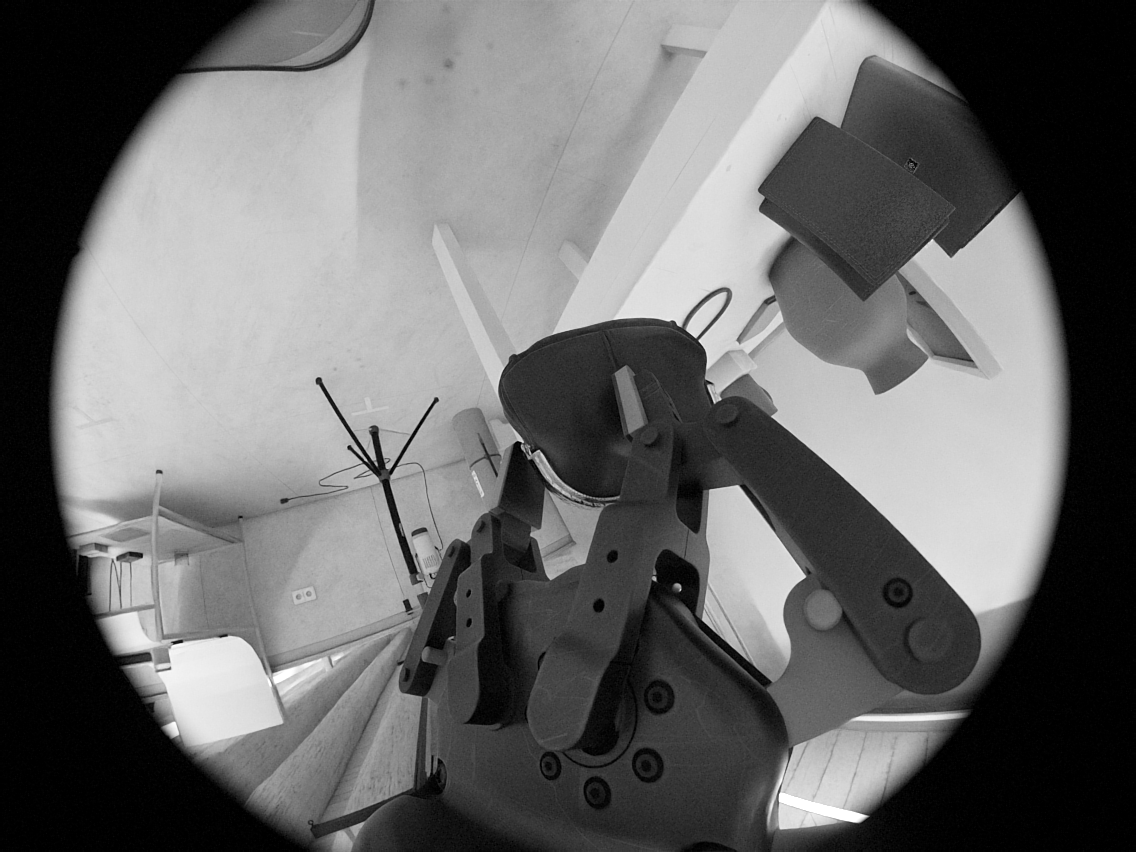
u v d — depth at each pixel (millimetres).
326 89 284
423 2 226
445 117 454
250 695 690
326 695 2835
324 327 741
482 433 1569
